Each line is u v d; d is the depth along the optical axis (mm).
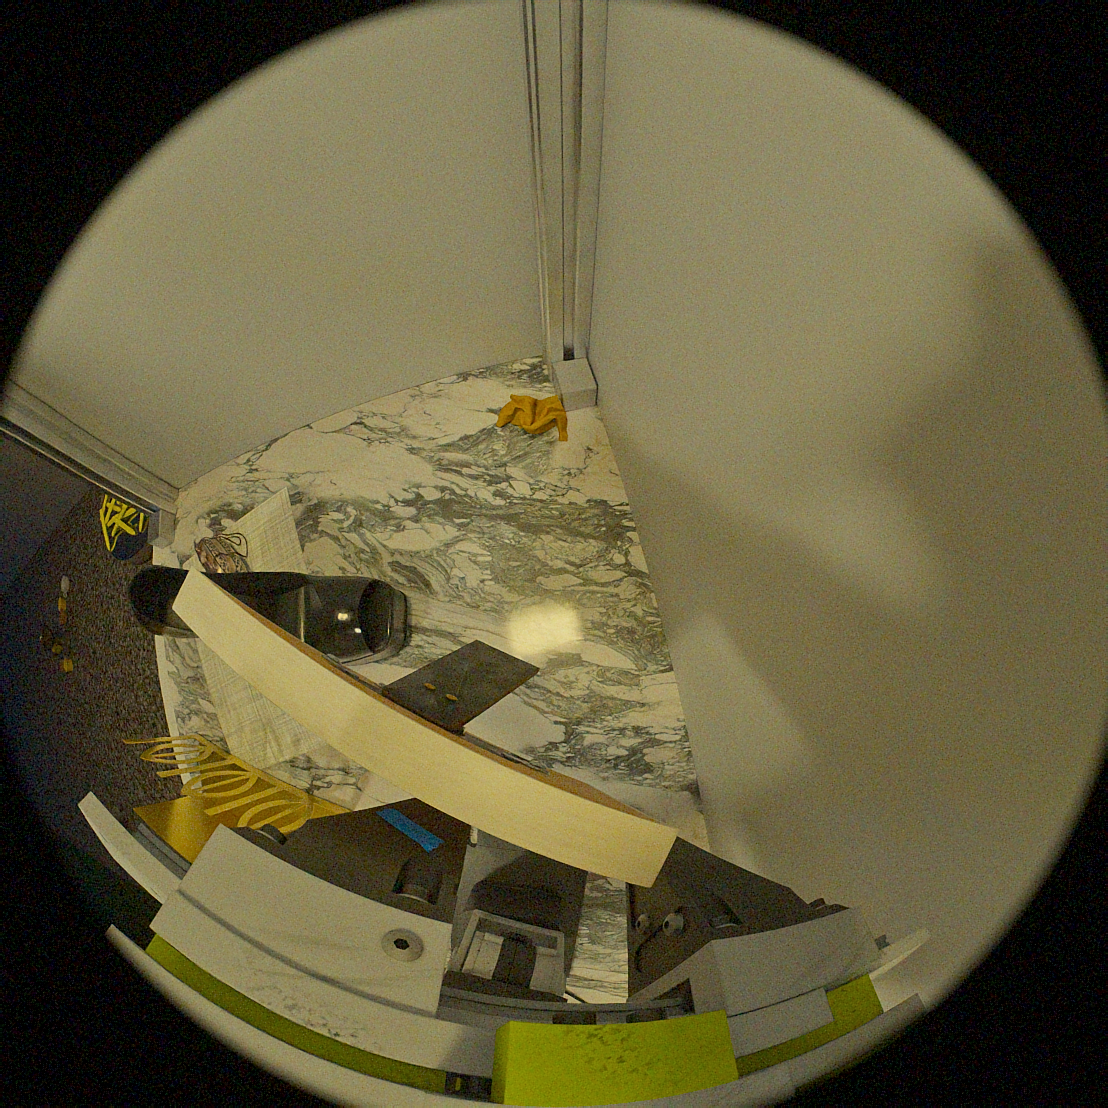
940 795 70
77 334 116
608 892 344
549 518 418
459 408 444
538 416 432
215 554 363
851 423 100
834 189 56
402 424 442
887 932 71
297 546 416
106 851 881
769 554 174
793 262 93
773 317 118
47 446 153
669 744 375
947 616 74
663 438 273
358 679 135
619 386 339
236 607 87
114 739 1081
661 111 97
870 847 102
